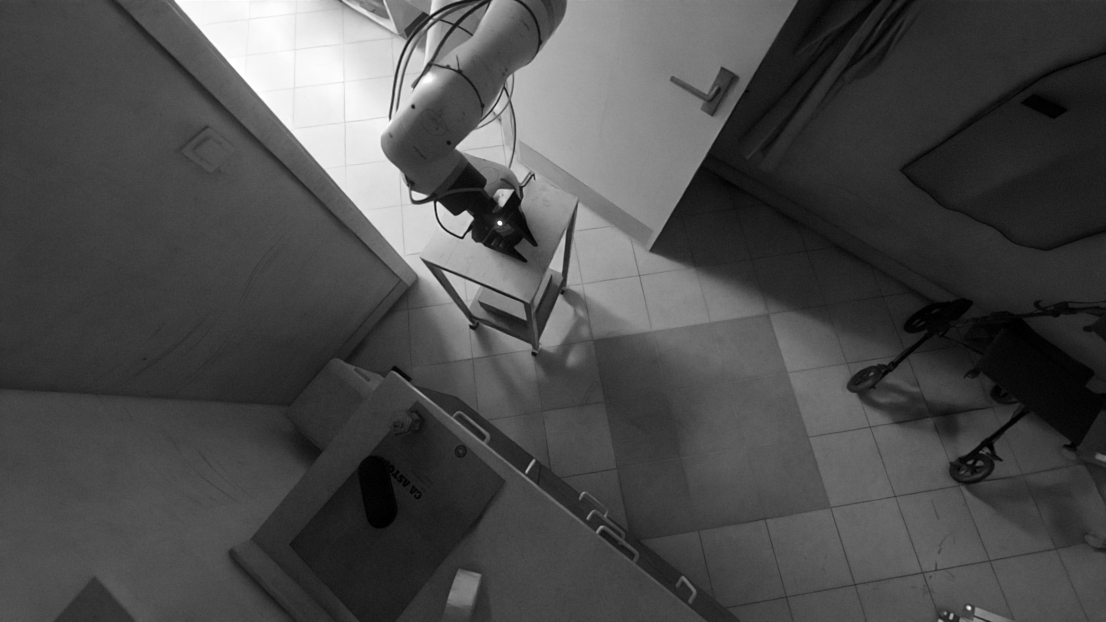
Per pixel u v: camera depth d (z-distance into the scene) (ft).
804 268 6.729
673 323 6.480
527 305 3.745
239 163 3.205
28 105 2.116
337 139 7.487
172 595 2.305
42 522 2.181
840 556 5.553
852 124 5.168
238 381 4.662
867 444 5.955
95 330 3.044
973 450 5.600
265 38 8.170
